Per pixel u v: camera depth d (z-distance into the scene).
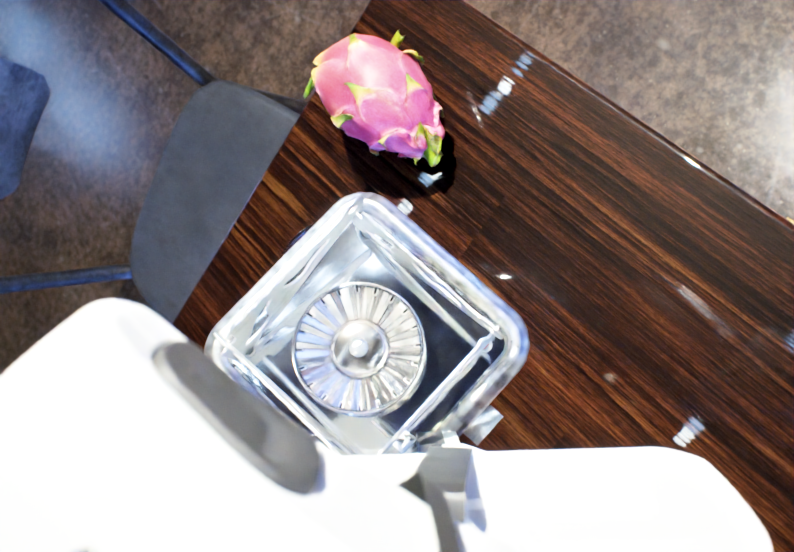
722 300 0.457
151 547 0.097
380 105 0.516
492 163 0.545
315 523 0.097
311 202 0.631
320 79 0.540
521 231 0.529
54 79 2.133
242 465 0.099
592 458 0.221
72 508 0.100
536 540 0.170
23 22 2.233
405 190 0.583
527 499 0.194
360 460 0.221
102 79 2.017
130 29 1.967
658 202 0.481
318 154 0.630
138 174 1.917
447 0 0.572
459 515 0.161
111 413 0.100
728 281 0.456
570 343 0.506
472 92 0.557
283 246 0.645
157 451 0.099
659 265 0.478
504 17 1.394
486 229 0.544
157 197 1.194
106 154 1.990
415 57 0.534
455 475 0.178
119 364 0.101
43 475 0.101
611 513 0.190
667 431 0.470
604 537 0.171
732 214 0.457
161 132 1.880
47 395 0.102
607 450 0.228
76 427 0.101
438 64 0.573
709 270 0.462
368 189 0.601
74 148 2.065
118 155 1.964
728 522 0.178
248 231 0.668
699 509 0.185
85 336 0.103
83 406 0.101
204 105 1.149
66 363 0.102
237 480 0.097
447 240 0.561
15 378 0.104
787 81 1.137
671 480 0.204
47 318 2.086
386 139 0.526
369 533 0.103
